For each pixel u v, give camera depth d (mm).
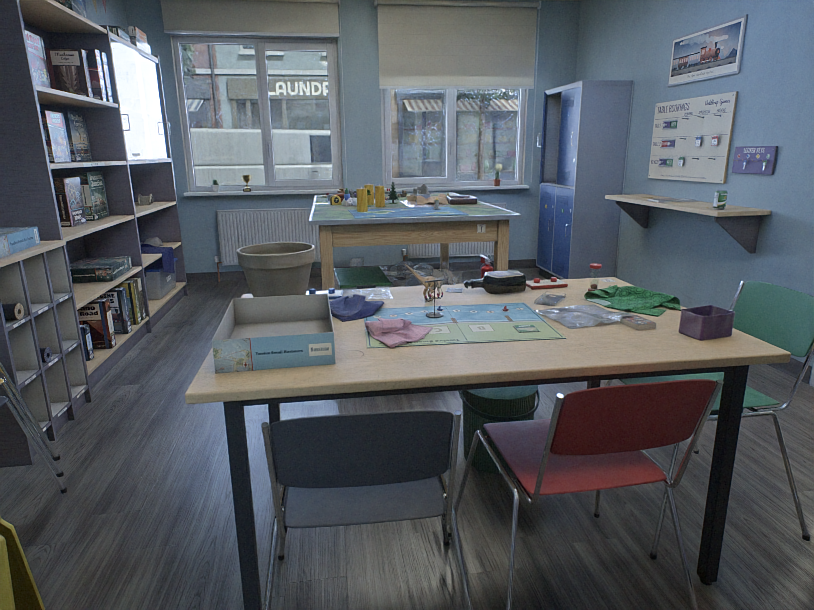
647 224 4464
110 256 3856
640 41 4465
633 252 4702
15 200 2684
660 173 4237
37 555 1817
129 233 3835
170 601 1620
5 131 2605
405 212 3375
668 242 4214
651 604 1587
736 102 3457
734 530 1889
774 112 3184
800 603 1591
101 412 2805
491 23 5279
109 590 1666
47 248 2542
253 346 1333
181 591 1655
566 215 4920
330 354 1373
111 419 2729
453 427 1094
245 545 1398
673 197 4128
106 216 3700
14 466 2335
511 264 6032
